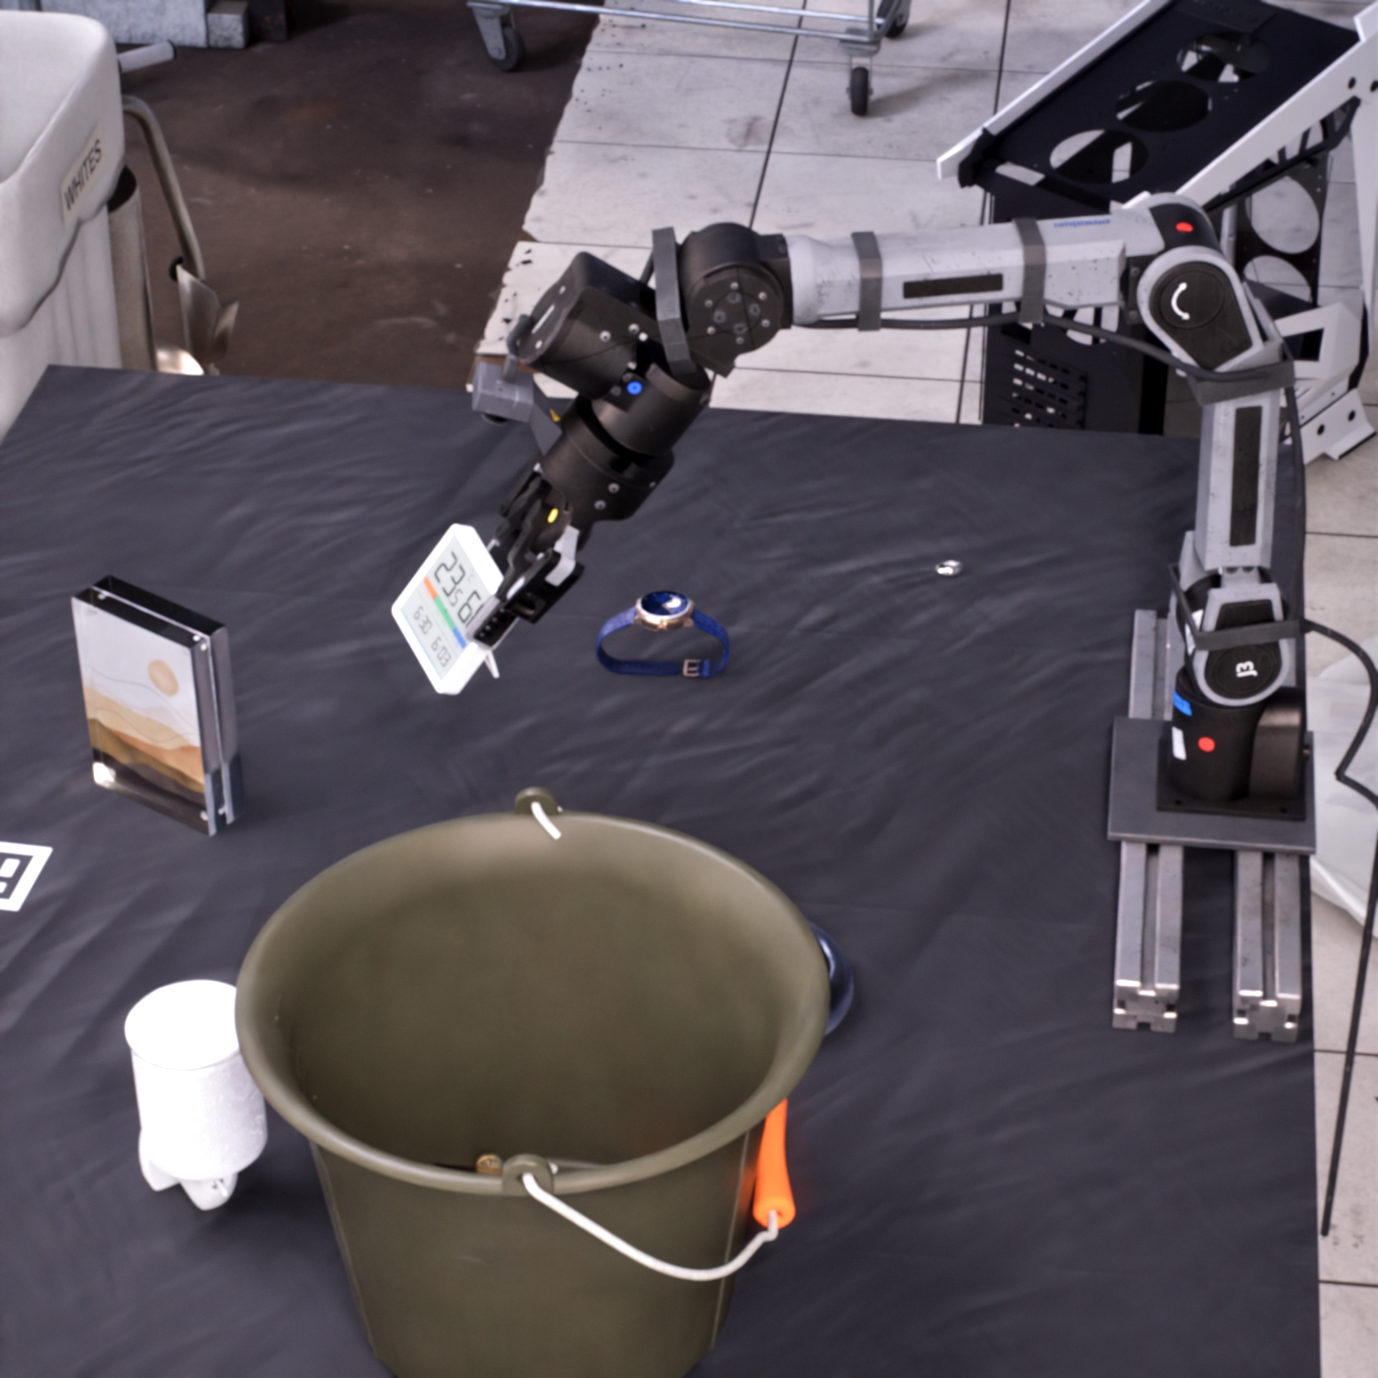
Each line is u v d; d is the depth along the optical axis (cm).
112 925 227.0
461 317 470.0
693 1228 183.4
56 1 540.2
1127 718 238.4
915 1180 206.7
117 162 351.7
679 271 206.9
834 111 522.4
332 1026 193.8
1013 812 237.1
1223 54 421.5
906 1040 217.3
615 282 205.1
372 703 248.0
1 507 270.3
